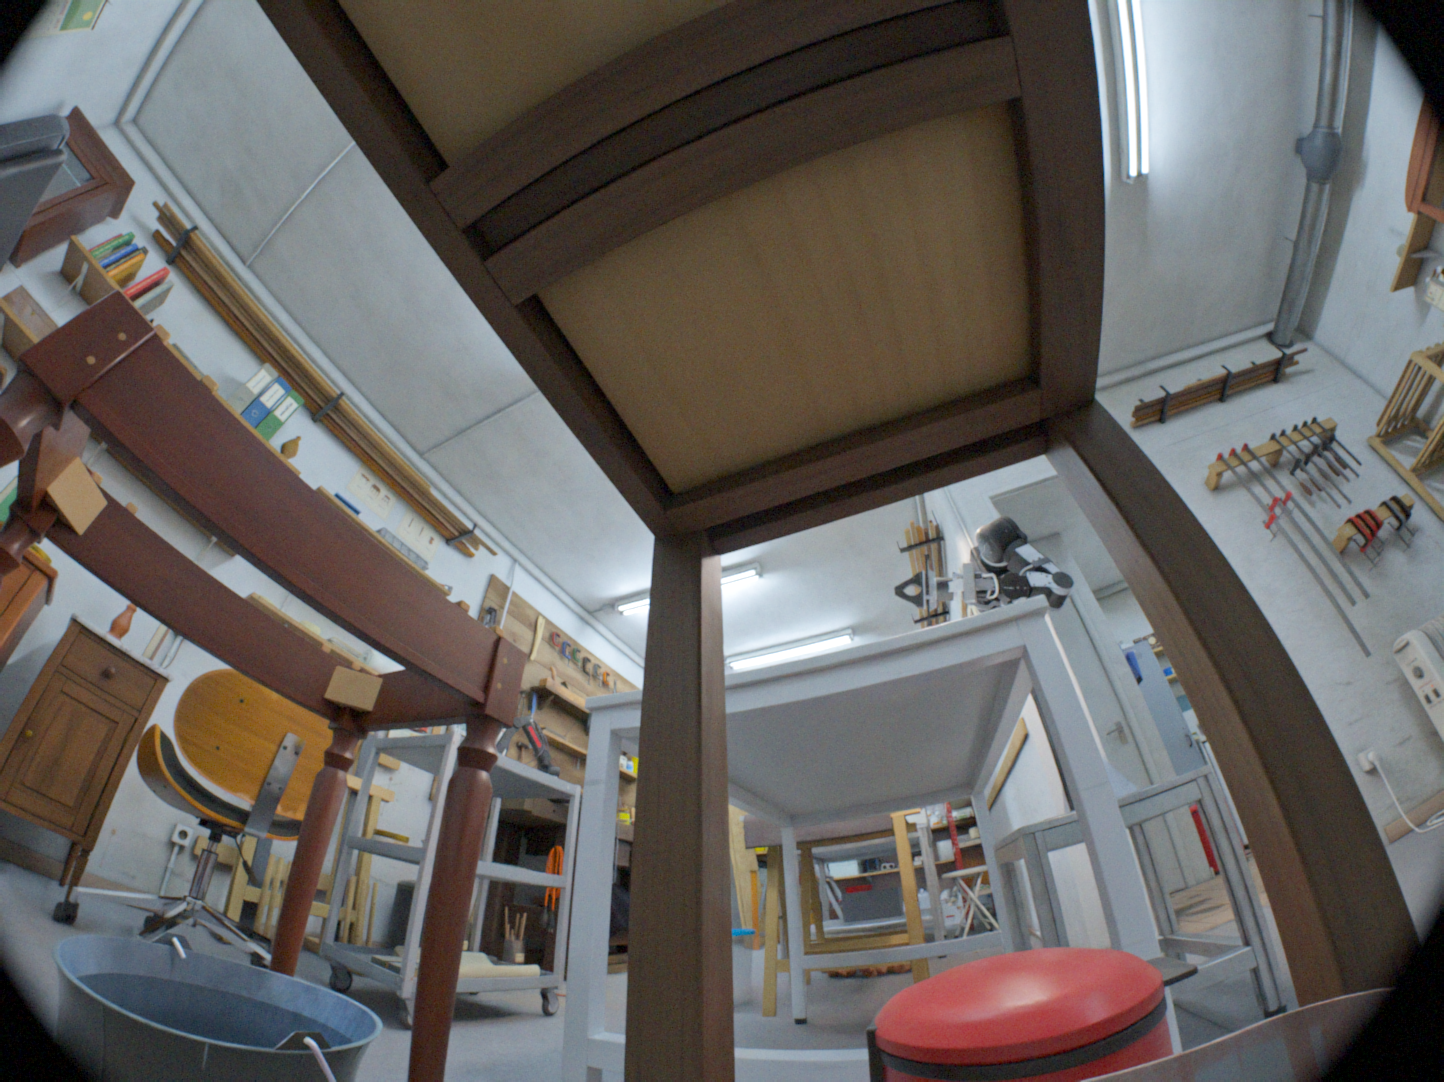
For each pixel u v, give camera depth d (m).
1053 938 0.563
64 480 0.315
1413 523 1.000
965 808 4.027
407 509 2.611
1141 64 1.139
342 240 1.793
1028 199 0.195
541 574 3.593
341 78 0.143
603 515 3.173
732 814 4.541
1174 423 1.971
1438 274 0.777
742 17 0.143
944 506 2.370
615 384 0.296
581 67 0.169
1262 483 1.441
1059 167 0.176
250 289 1.816
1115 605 3.837
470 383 2.422
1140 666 3.062
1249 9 0.849
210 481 0.301
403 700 0.632
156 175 1.294
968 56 0.147
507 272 0.223
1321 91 0.889
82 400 0.203
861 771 1.125
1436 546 0.891
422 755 1.351
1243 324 1.959
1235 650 0.154
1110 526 0.241
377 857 1.726
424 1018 0.299
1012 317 0.256
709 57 0.156
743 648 4.488
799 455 0.328
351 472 2.295
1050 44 0.136
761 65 0.168
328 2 0.129
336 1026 0.310
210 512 0.294
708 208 0.220
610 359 0.283
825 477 0.327
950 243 0.228
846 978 1.760
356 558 0.428
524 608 3.326
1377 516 1.047
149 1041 0.123
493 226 0.218
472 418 2.588
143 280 1.181
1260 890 0.961
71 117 0.751
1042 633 0.561
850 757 1.019
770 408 0.310
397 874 1.775
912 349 0.276
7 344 0.745
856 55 0.162
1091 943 1.008
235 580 1.568
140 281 1.169
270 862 1.151
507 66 0.165
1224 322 1.975
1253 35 0.920
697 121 0.187
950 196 0.209
